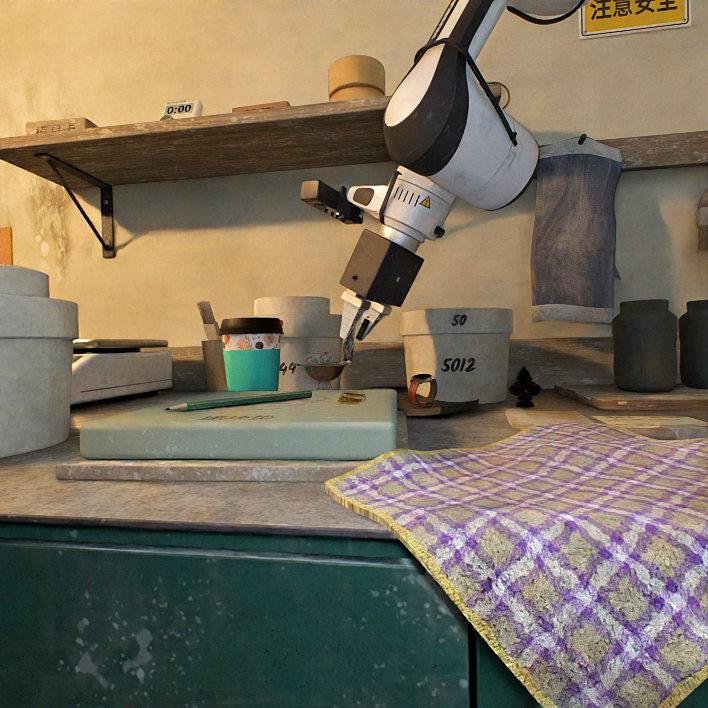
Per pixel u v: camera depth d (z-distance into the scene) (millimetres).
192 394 944
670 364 660
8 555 304
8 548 304
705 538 208
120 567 291
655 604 198
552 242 841
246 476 320
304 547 275
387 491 278
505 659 202
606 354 876
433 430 495
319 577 270
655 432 406
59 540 302
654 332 658
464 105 422
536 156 488
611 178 845
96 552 294
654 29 875
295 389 727
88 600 295
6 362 409
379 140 858
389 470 299
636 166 870
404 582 262
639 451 320
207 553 284
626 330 680
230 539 282
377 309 645
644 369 664
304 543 275
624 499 248
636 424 499
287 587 274
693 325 695
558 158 840
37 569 301
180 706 286
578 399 700
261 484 314
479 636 256
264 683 277
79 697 298
